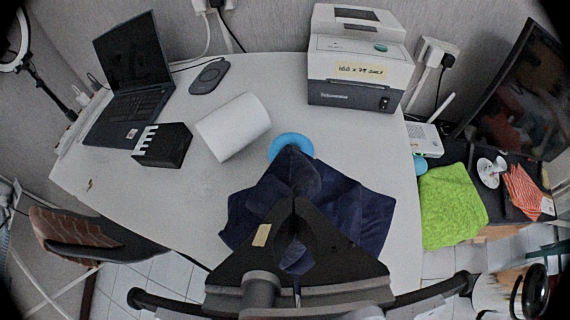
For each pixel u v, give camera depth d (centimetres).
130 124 39.7
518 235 65.2
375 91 30.1
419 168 43.1
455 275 6.3
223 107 28.1
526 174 37.6
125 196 30.9
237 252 9.2
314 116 35.6
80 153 40.5
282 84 41.8
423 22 34.2
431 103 55.5
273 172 27.0
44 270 46.8
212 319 6.2
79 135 45.8
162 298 6.9
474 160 46.4
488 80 38.2
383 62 24.9
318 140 32.7
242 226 22.9
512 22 19.7
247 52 55.6
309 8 40.1
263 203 16.3
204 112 39.9
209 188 30.1
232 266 8.3
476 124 37.1
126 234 54.1
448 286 5.7
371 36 28.4
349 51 26.2
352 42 27.8
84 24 42.1
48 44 43.7
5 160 31.4
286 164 26.5
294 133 31.2
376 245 21.8
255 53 51.4
